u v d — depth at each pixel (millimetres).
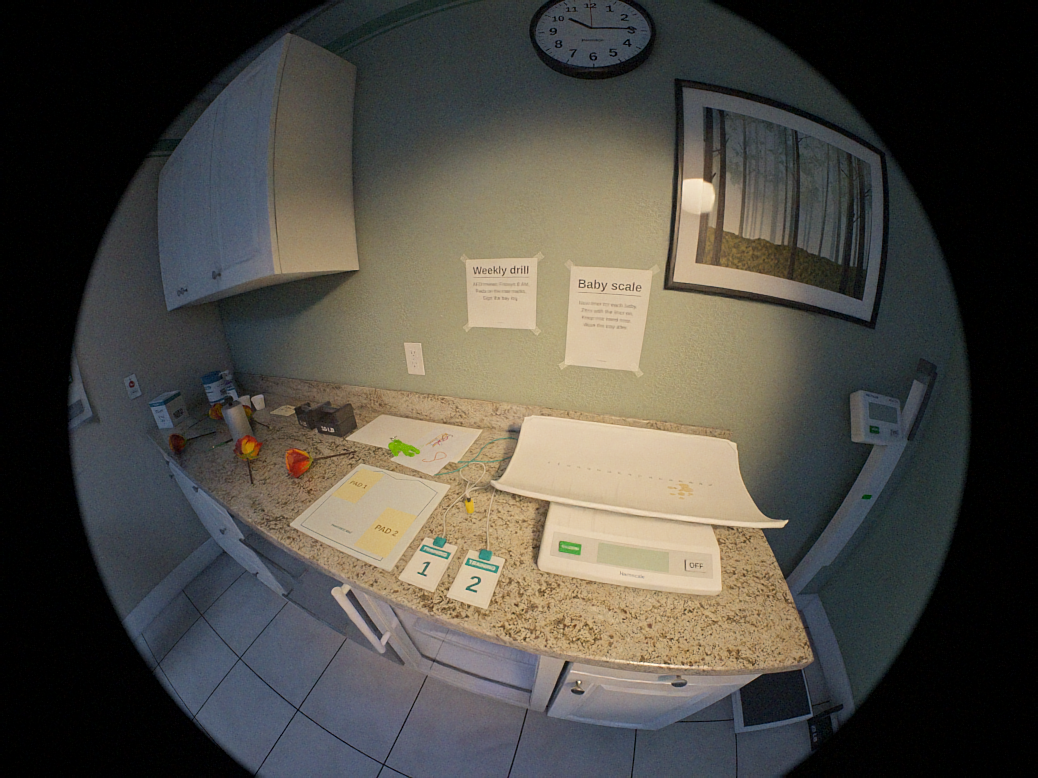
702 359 715
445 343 904
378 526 554
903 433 465
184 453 729
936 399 456
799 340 608
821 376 620
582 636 372
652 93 459
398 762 577
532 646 363
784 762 370
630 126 517
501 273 762
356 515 577
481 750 659
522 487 563
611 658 337
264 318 1094
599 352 785
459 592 436
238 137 427
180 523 1005
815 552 720
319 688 767
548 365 845
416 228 764
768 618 345
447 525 578
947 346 376
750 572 437
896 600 453
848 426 638
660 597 421
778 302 577
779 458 756
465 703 819
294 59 342
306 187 588
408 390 1027
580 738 696
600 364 797
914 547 457
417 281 837
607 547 470
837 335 561
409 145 654
